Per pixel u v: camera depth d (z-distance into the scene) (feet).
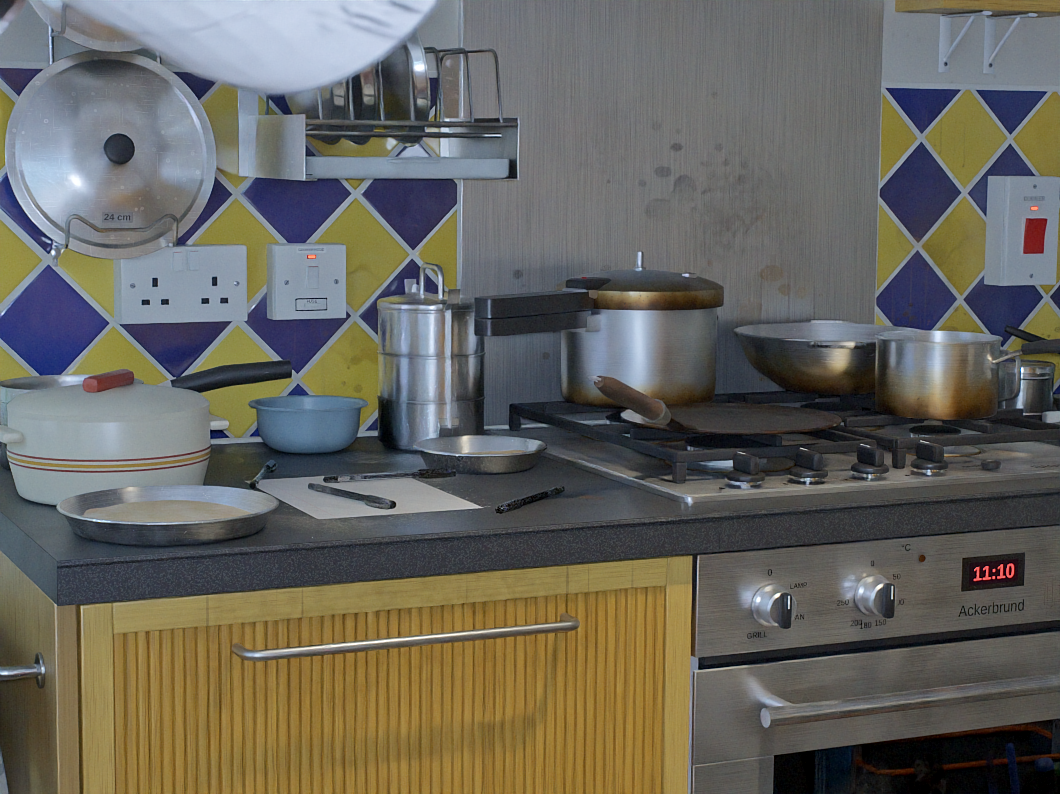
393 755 6.352
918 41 9.176
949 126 9.263
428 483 7.171
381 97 7.469
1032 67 9.441
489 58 8.318
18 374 7.707
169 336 7.924
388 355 7.891
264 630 6.141
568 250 8.557
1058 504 7.224
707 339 8.000
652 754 6.738
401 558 6.237
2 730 6.693
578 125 8.511
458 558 6.313
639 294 7.820
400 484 7.128
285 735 6.201
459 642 6.400
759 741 6.880
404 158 7.535
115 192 7.602
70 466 6.569
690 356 7.934
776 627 6.855
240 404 8.069
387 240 8.238
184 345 7.952
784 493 6.975
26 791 6.362
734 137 8.814
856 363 8.191
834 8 8.941
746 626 6.808
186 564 5.966
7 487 7.008
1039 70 9.459
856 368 8.203
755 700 6.855
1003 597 7.223
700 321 7.952
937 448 7.272
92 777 5.965
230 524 6.069
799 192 8.975
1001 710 7.276
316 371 8.181
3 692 6.648
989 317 9.470
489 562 6.357
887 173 9.160
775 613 6.746
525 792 6.557
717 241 8.838
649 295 7.821
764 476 7.014
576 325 7.779
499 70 8.341
